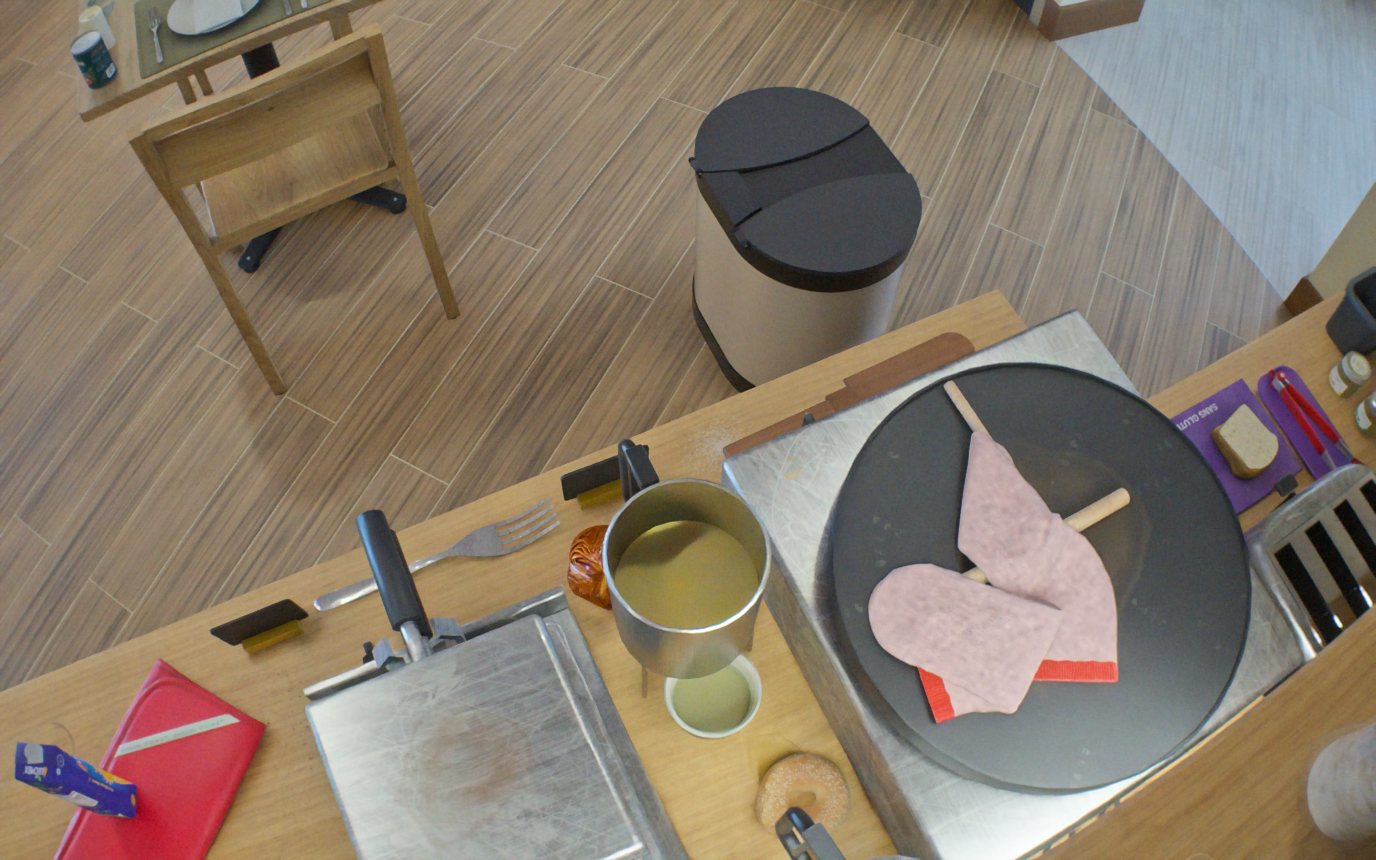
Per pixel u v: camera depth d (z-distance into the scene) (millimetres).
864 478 853
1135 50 2736
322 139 1912
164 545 1976
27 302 2319
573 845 662
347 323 2246
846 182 1780
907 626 777
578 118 2555
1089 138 2528
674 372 2166
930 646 766
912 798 752
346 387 2161
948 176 2445
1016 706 734
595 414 2118
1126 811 415
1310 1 2976
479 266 2317
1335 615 943
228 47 1651
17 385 2187
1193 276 2293
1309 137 2578
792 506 881
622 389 2147
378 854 656
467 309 2257
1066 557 799
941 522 832
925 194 2414
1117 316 2230
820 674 857
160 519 2006
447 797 678
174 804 836
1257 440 1221
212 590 1926
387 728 703
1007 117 2560
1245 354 1346
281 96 1545
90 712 911
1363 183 2490
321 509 2017
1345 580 982
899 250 1702
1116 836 409
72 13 2987
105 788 772
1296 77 2726
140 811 830
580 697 886
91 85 1607
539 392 2146
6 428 2126
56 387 2181
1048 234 2354
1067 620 778
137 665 939
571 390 2147
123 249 2390
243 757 868
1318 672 441
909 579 800
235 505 2022
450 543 1008
